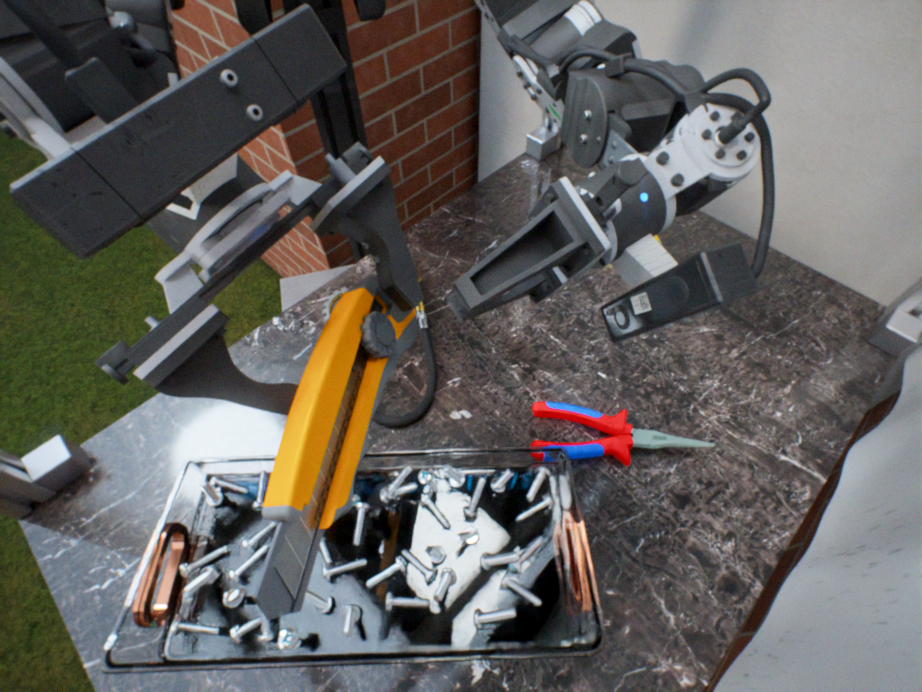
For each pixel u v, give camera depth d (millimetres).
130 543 490
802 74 790
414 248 723
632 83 354
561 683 420
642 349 615
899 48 692
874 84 735
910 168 767
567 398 577
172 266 222
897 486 410
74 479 526
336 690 419
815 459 531
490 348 619
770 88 833
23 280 1763
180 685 423
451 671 426
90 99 154
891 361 601
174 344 206
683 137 297
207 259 218
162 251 1838
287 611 199
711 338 624
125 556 483
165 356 204
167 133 158
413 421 555
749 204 982
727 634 439
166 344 204
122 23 272
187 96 161
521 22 450
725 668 837
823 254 941
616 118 340
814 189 882
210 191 213
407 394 583
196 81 162
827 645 332
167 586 324
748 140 300
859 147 796
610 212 276
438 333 633
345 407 256
